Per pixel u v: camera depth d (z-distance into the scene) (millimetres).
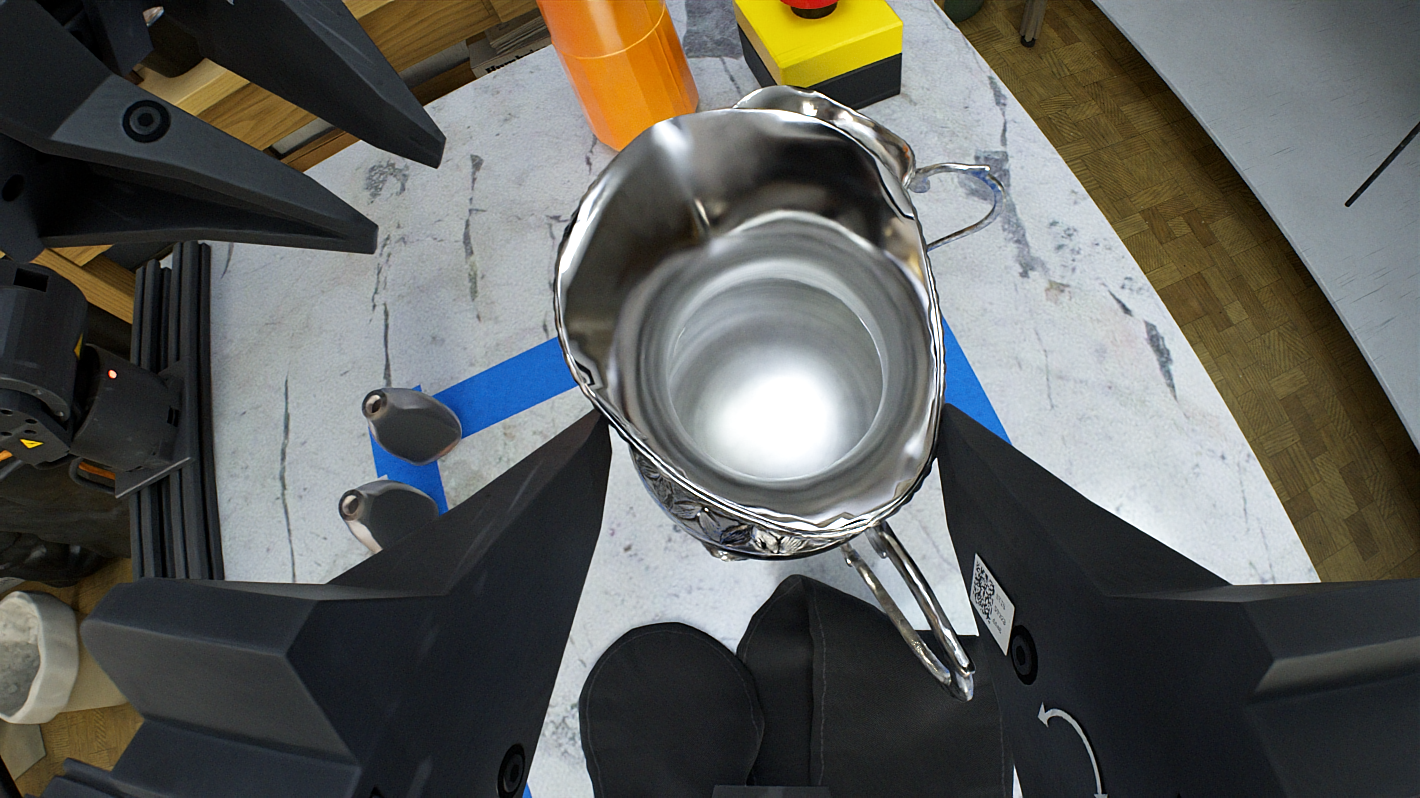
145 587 55
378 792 60
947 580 282
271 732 57
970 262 330
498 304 372
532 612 96
